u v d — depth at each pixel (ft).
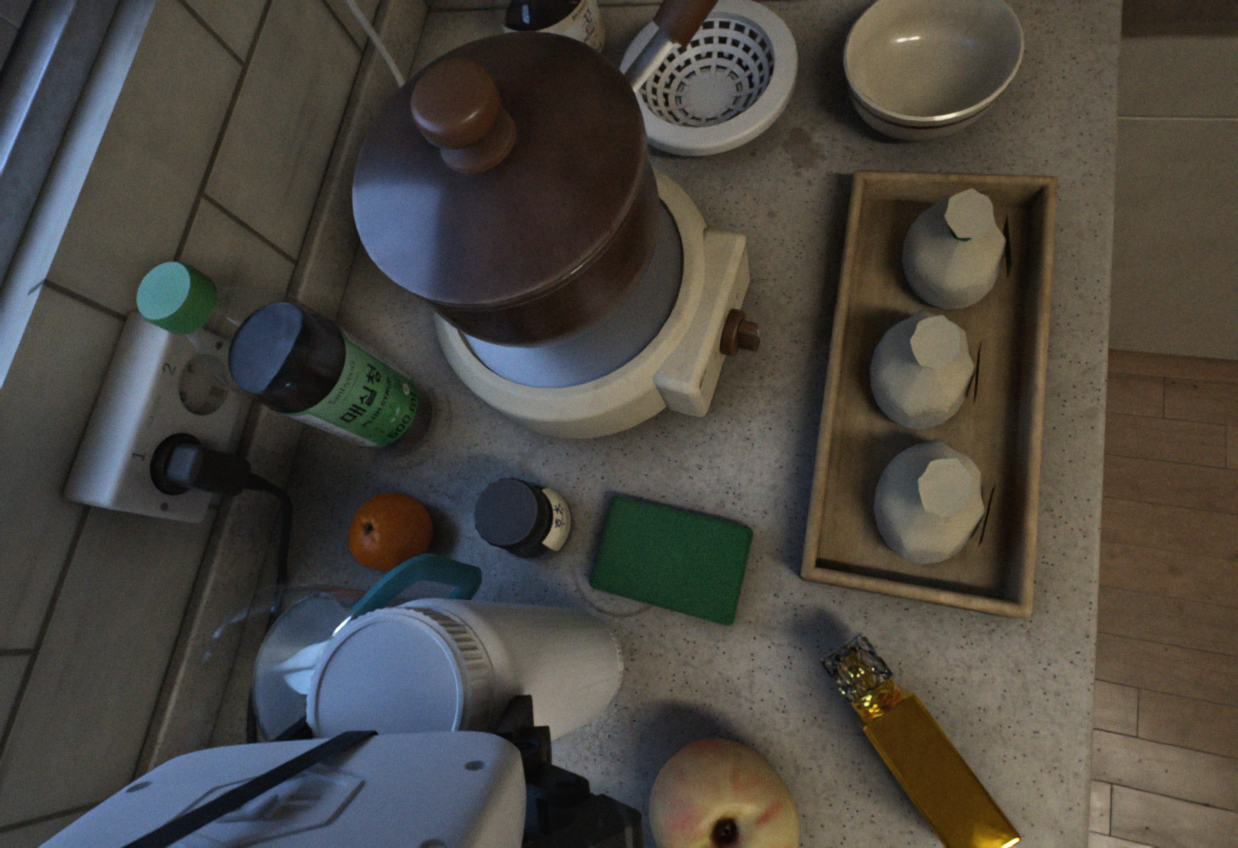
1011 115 1.697
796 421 1.623
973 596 1.363
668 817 1.263
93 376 1.378
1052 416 1.502
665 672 1.545
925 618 1.457
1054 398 1.511
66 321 1.316
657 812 1.291
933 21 1.717
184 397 1.493
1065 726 1.354
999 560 1.436
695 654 1.541
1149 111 2.206
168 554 1.596
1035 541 1.366
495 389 1.538
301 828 0.461
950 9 1.680
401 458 1.830
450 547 1.735
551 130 1.124
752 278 1.739
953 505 1.277
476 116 1.023
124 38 1.394
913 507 1.358
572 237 1.103
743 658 1.516
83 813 1.478
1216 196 2.515
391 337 1.934
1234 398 3.911
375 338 1.945
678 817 1.249
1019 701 1.382
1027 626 1.412
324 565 1.800
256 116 1.673
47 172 1.337
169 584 1.609
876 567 1.485
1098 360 1.510
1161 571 3.777
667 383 1.471
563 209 1.103
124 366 1.386
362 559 1.635
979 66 1.689
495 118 1.051
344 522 1.819
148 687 1.591
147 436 1.365
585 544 1.660
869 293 1.642
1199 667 3.630
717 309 1.488
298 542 1.834
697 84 1.899
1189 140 2.289
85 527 1.402
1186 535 3.794
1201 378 3.974
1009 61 1.588
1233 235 2.703
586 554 1.653
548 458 1.738
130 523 1.496
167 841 0.407
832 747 1.434
